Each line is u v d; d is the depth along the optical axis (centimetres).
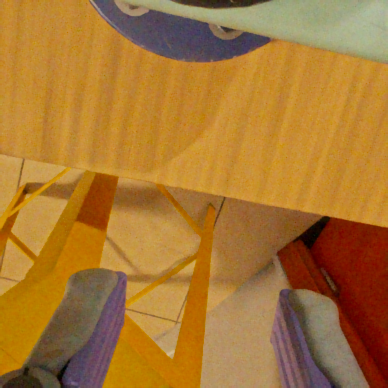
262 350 114.4
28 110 33.6
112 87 33.3
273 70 33.4
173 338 143.7
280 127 35.0
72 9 31.3
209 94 33.8
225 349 126.3
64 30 31.7
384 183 37.1
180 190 132.2
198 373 68.8
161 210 134.3
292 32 15.2
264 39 28.2
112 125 34.3
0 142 34.4
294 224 138.0
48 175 128.7
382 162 36.5
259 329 121.5
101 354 8.3
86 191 73.4
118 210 133.6
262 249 140.7
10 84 32.9
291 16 14.8
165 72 33.1
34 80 32.9
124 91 33.4
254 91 33.9
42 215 133.1
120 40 32.1
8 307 55.0
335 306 10.0
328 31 15.1
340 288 116.1
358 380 8.0
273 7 14.7
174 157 35.5
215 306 147.4
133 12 27.1
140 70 33.0
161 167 35.7
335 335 9.1
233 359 120.4
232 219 136.4
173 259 140.5
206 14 15.0
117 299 9.7
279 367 9.8
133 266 140.7
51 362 7.5
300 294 10.2
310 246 140.7
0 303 57.0
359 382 7.9
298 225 138.2
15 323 55.9
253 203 134.8
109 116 34.1
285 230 138.6
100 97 33.5
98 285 9.6
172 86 33.5
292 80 33.7
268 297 129.3
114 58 32.6
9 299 55.9
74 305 9.1
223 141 35.2
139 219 135.0
